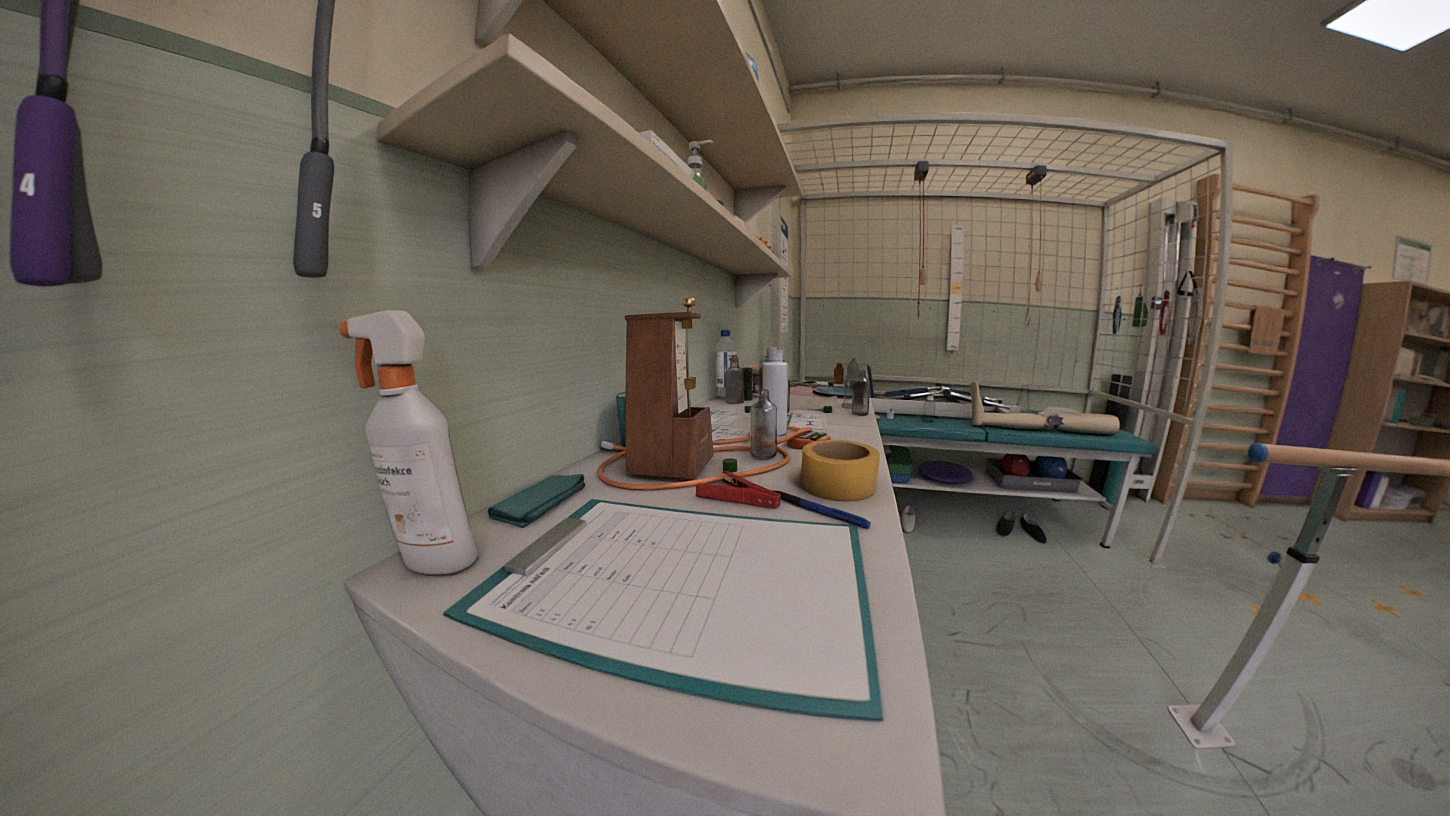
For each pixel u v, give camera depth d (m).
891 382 2.543
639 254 0.730
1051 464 1.794
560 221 0.510
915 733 0.163
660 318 0.497
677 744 0.165
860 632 0.237
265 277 0.191
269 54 0.145
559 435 0.561
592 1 0.389
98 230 0.087
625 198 0.512
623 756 0.165
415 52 0.252
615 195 0.497
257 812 0.150
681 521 0.401
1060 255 1.967
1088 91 1.600
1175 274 1.663
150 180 0.106
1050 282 2.033
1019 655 1.051
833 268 2.470
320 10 0.144
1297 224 1.230
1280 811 0.343
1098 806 0.543
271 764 0.173
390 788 0.268
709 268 1.096
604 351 0.655
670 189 0.489
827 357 2.640
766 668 0.212
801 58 1.880
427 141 0.272
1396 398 0.989
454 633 0.226
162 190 0.115
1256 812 0.370
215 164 0.140
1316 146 1.055
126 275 0.107
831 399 1.132
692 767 0.153
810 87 2.164
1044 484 1.781
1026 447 1.593
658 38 0.486
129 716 0.094
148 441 0.128
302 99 0.180
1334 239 1.158
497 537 0.362
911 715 0.174
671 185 0.474
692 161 0.698
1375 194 0.926
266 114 0.160
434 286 0.342
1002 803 0.619
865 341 2.503
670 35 0.481
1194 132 1.410
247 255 0.176
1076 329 2.044
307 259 0.190
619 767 0.172
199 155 0.129
